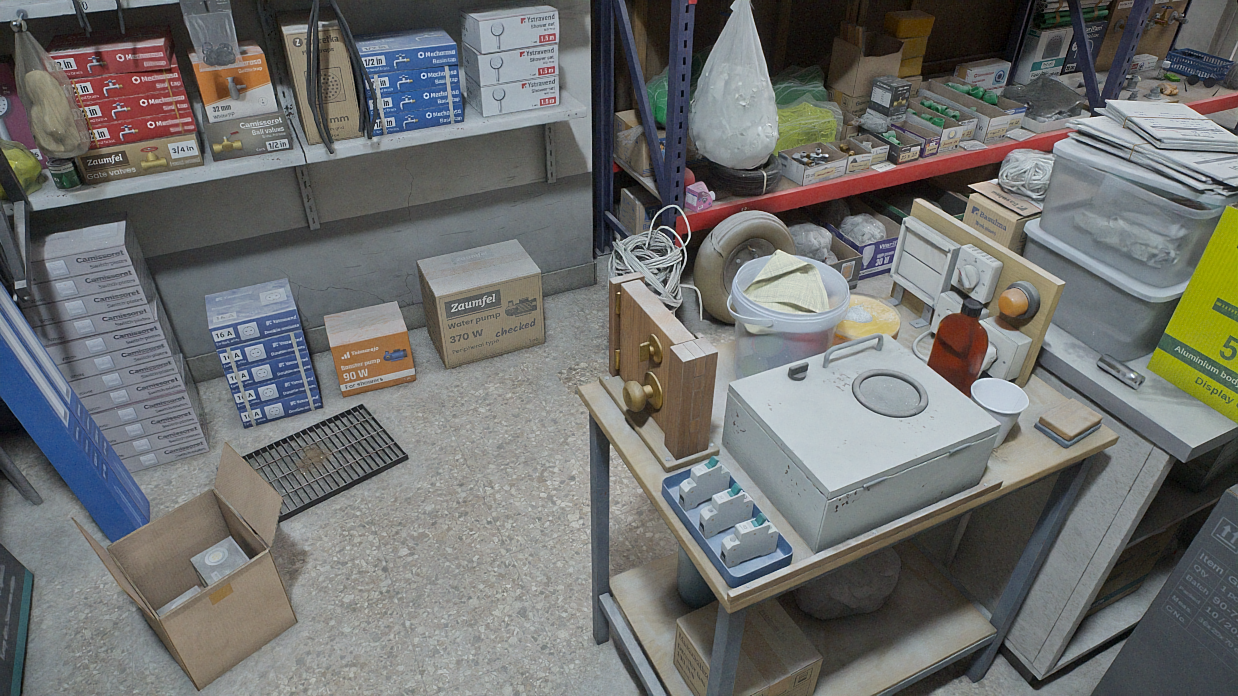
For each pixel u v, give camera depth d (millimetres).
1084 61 3493
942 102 3428
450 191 2699
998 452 1338
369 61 2113
